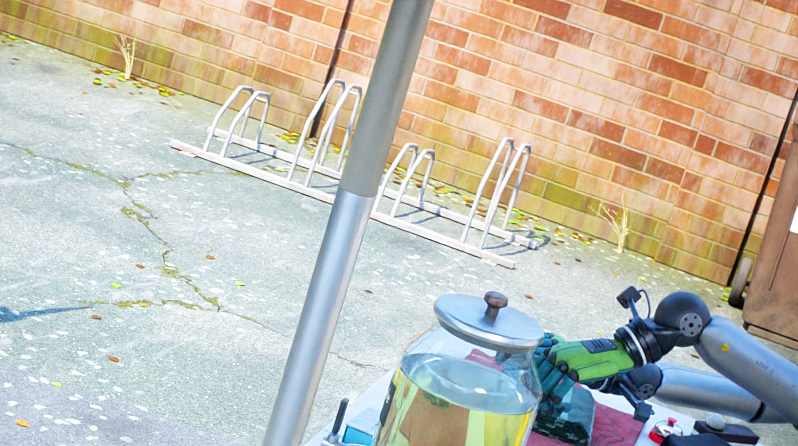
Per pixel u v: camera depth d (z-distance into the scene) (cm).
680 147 762.8
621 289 720.0
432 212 748.6
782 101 739.3
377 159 176.8
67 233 602.7
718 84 746.3
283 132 811.0
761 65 738.2
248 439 484.8
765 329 709.3
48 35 846.0
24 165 661.5
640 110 764.3
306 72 805.1
